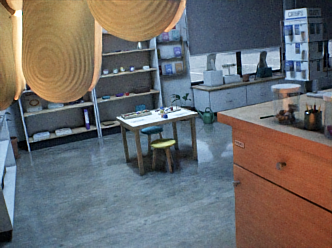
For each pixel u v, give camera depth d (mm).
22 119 4125
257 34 5802
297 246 1158
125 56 4832
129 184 2941
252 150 1326
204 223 2188
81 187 2970
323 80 5936
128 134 4598
